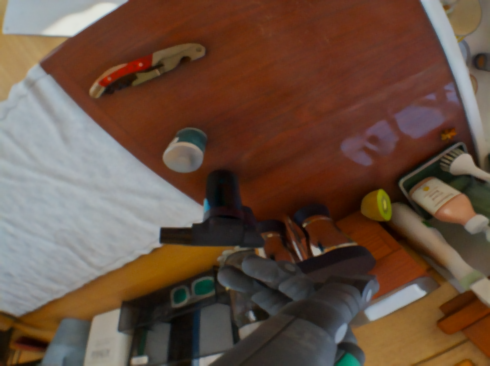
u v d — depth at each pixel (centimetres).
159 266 33.5
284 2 21.7
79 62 16.7
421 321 29.1
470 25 46.3
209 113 23.8
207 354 21.6
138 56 18.9
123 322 27.6
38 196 21.2
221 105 24.0
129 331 27.4
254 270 13.2
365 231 33.2
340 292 10.1
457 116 36.9
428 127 35.5
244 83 23.9
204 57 21.4
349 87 28.3
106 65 18.0
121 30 17.2
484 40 56.3
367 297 10.9
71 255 25.8
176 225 30.9
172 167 18.9
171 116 22.5
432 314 29.6
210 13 19.7
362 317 28.6
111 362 19.6
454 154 37.9
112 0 52.3
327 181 32.9
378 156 34.2
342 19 24.5
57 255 24.7
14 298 21.7
